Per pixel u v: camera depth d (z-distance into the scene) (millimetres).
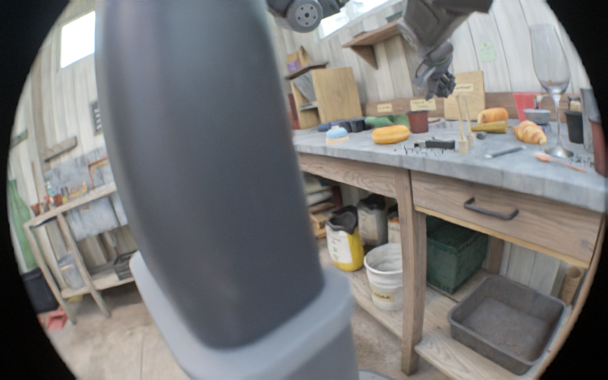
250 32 101
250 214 108
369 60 1373
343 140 852
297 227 126
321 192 2135
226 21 93
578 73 434
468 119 462
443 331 767
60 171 1542
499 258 907
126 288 1795
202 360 102
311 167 1102
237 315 105
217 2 88
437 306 900
